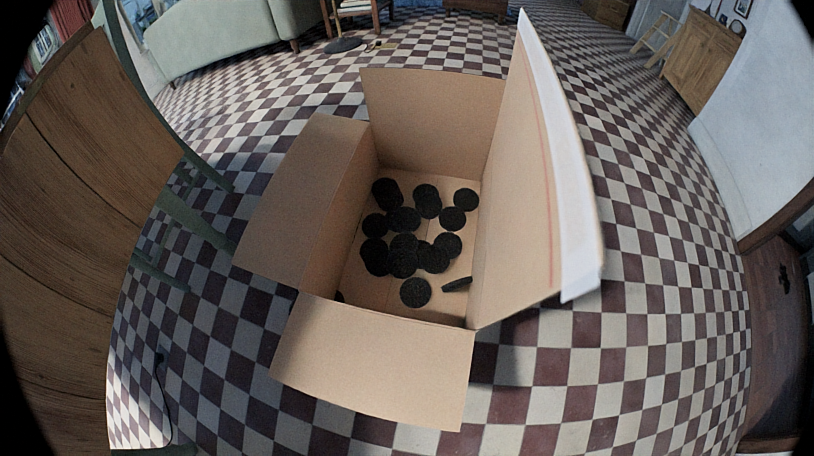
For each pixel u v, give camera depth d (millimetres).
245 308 580
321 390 317
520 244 237
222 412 429
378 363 351
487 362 522
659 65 1574
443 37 1312
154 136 247
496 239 368
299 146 551
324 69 1152
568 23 1768
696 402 348
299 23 1135
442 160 703
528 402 468
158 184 280
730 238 620
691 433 293
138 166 227
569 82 1081
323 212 491
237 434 405
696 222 671
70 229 98
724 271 551
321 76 1113
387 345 370
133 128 196
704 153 862
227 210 735
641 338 504
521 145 284
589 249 108
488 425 449
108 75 107
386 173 768
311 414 460
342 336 375
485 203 567
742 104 447
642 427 373
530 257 200
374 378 336
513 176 312
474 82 463
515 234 263
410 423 294
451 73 455
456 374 342
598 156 816
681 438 300
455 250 645
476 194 714
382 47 1245
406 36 1331
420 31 1376
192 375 467
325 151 556
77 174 103
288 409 461
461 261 633
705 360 412
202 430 385
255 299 593
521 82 303
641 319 530
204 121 1048
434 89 499
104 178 159
